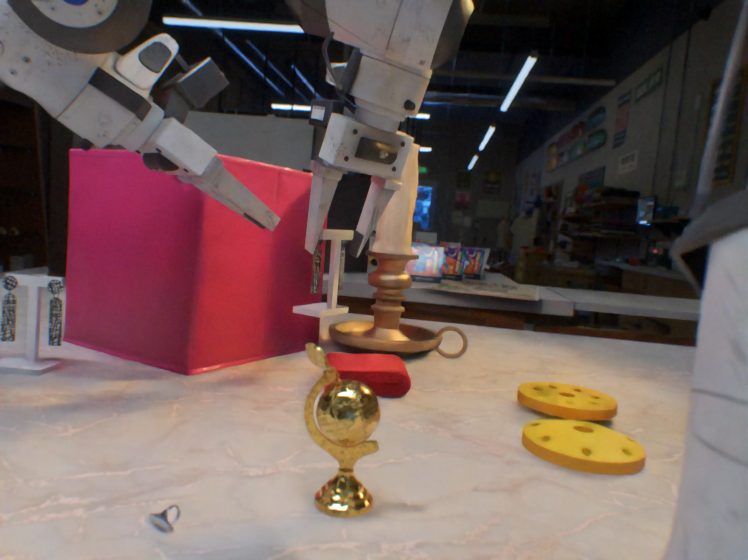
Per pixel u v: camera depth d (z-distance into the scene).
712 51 4.717
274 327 0.868
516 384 0.830
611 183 7.064
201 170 0.604
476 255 1.929
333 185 0.706
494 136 15.336
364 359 0.755
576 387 0.751
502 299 1.482
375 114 0.686
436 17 0.552
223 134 3.058
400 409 0.671
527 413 0.696
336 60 10.674
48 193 6.058
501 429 0.631
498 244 14.080
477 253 1.930
